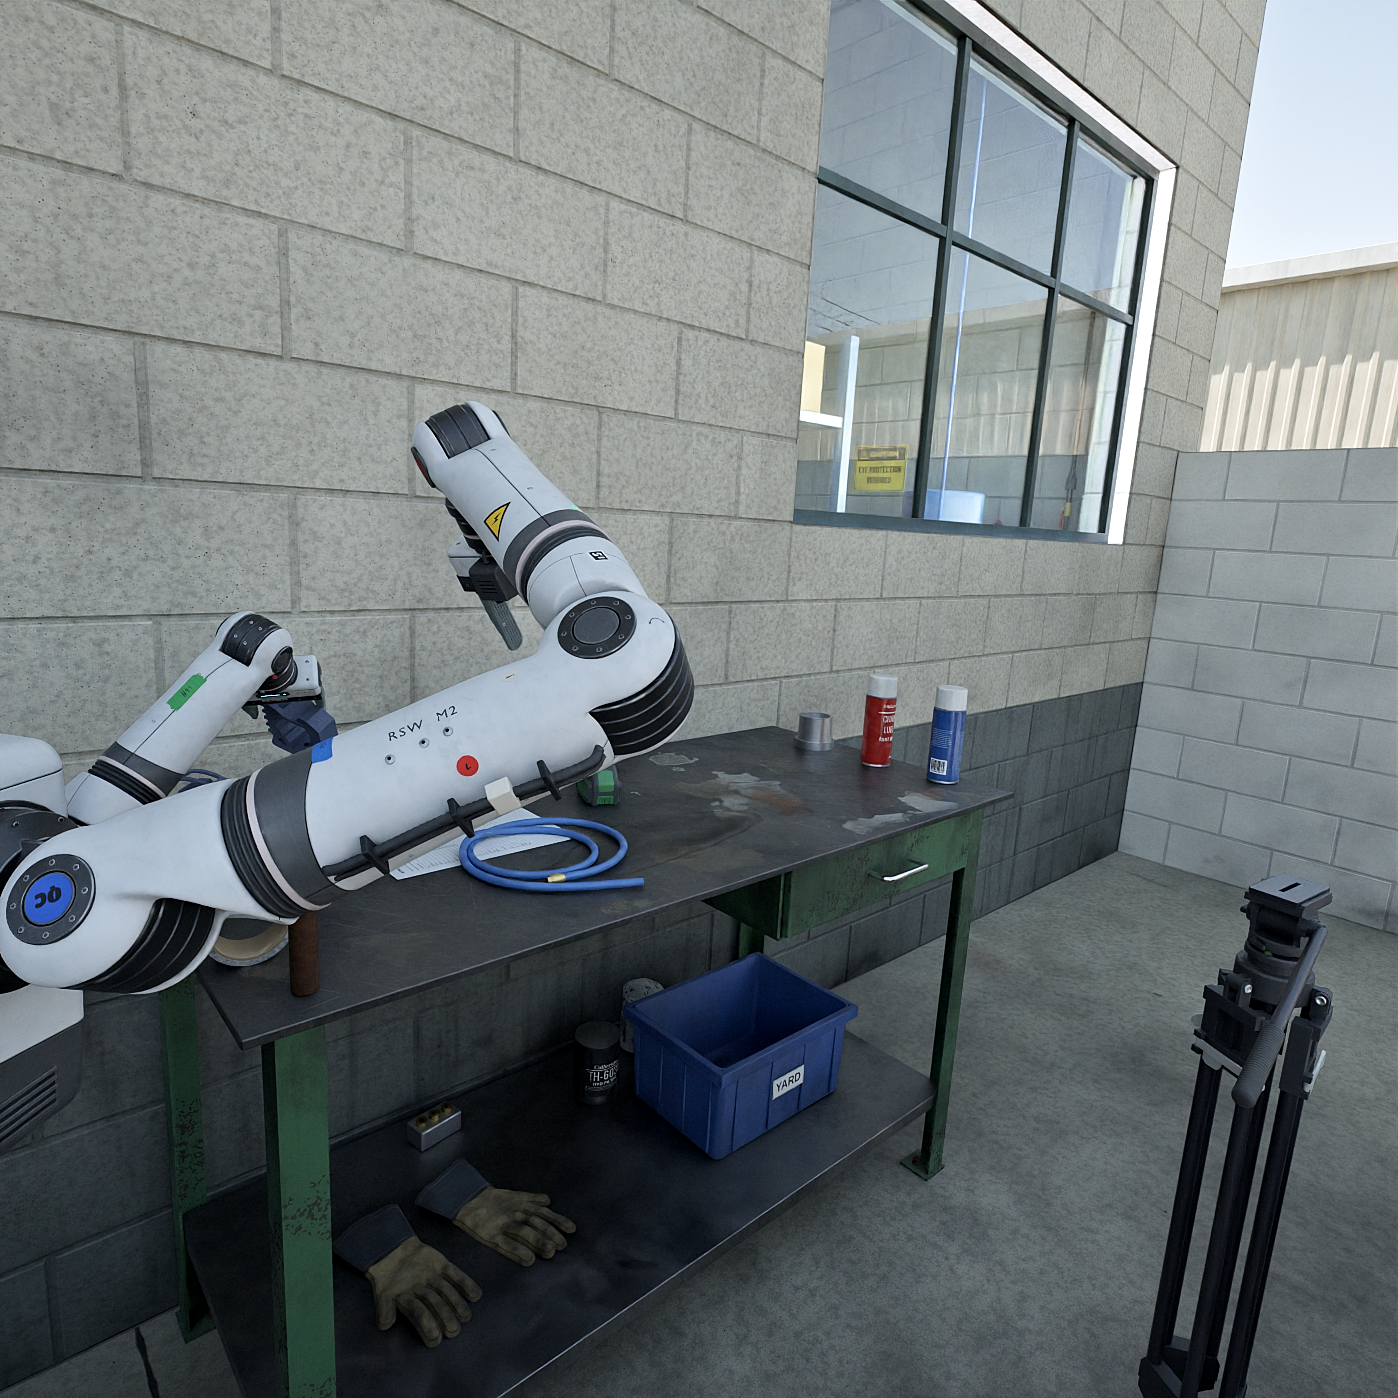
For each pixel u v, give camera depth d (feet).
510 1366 4.034
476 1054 6.027
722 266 6.244
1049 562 10.249
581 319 5.561
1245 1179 4.388
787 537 7.196
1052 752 11.198
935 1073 6.337
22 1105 1.841
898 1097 6.125
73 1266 4.560
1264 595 11.538
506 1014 6.138
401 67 4.589
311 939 2.930
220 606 4.470
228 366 4.304
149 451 4.157
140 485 4.156
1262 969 4.004
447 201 4.872
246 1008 2.868
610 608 1.729
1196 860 12.451
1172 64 10.112
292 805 1.605
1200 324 11.912
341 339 4.629
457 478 2.223
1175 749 12.532
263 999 2.925
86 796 2.907
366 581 4.947
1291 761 11.477
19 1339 4.448
